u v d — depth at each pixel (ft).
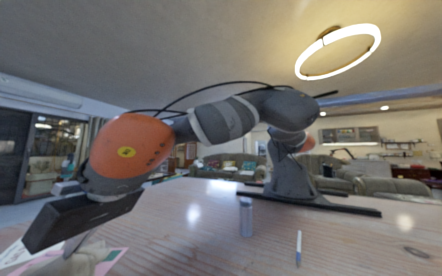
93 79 6.528
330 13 3.365
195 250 0.959
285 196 1.861
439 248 0.988
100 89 7.592
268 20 3.551
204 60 5.128
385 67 5.511
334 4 3.159
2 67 5.610
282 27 3.750
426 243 1.042
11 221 4.732
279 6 3.207
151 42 4.287
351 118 12.215
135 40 4.211
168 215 1.478
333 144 12.413
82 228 0.678
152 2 3.131
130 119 0.605
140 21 3.592
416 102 8.909
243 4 3.166
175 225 1.280
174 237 1.102
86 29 3.836
